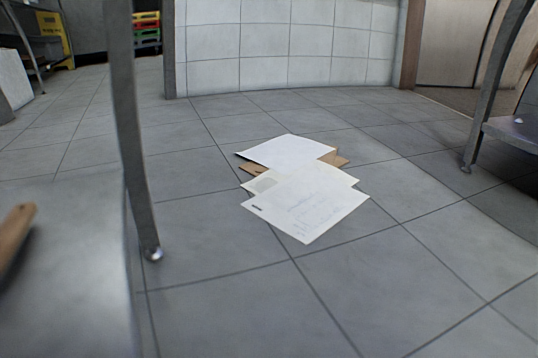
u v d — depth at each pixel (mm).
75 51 2907
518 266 595
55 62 2232
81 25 2813
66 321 250
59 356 222
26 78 1713
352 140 1204
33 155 1012
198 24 1501
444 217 771
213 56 1622
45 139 1155
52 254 325
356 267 618
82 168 935
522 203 835
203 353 431
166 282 559
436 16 2066
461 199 852
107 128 1261
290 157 1029
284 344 457
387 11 1882
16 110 1544
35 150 1053
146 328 459
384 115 1521
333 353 440
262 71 1776
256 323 494
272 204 808
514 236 690
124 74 425
